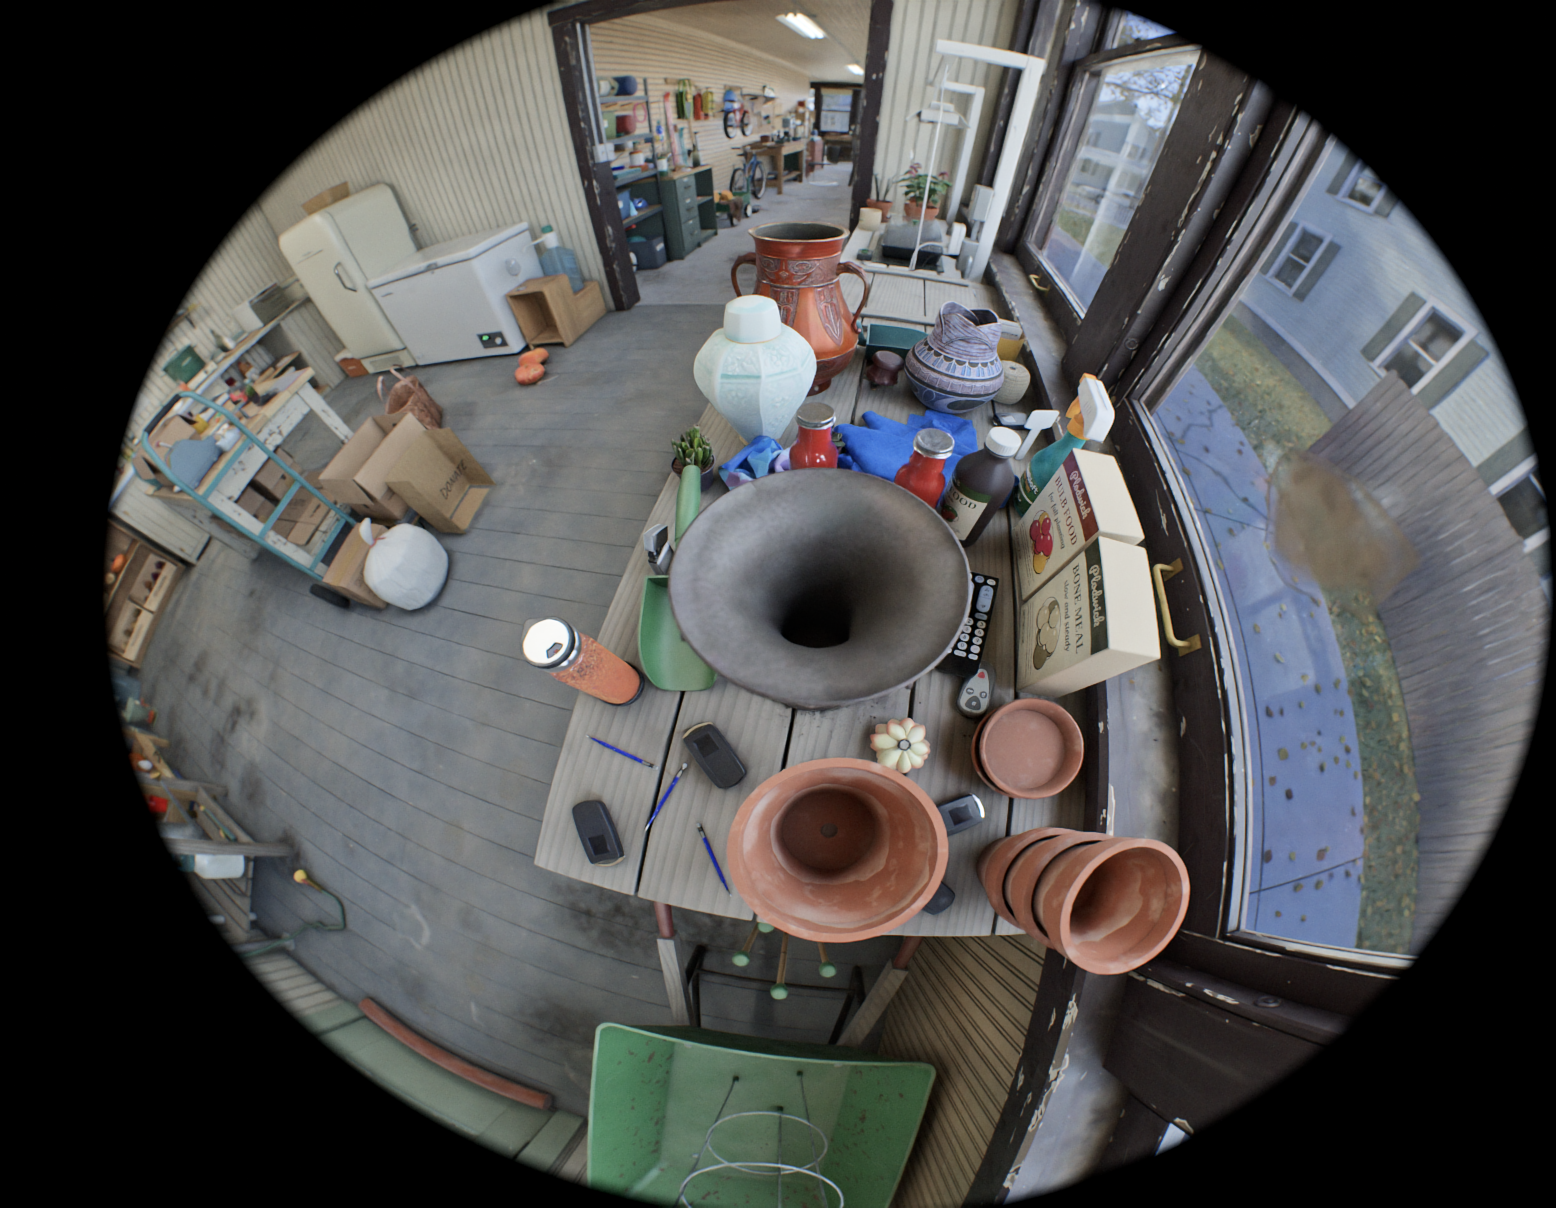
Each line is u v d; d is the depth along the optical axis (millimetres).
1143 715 403
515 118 1059
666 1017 782
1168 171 305
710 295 2588
